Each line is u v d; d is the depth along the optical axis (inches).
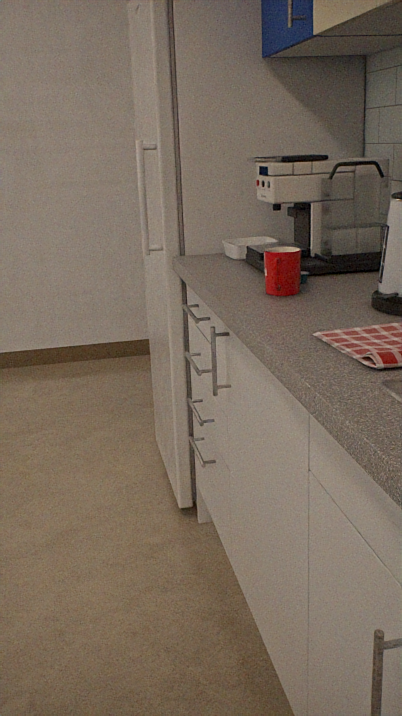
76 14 144.93
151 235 94.40
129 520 94.78
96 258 159.93
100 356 166.51
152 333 104.88
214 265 76.01
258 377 54.85
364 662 38.25
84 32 146.18
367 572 36.56
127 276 162.49
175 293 85.27
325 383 38.35
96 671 67.83
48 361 164.40
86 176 154.42
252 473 60.01
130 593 79.38
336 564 41.18
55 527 93.84
